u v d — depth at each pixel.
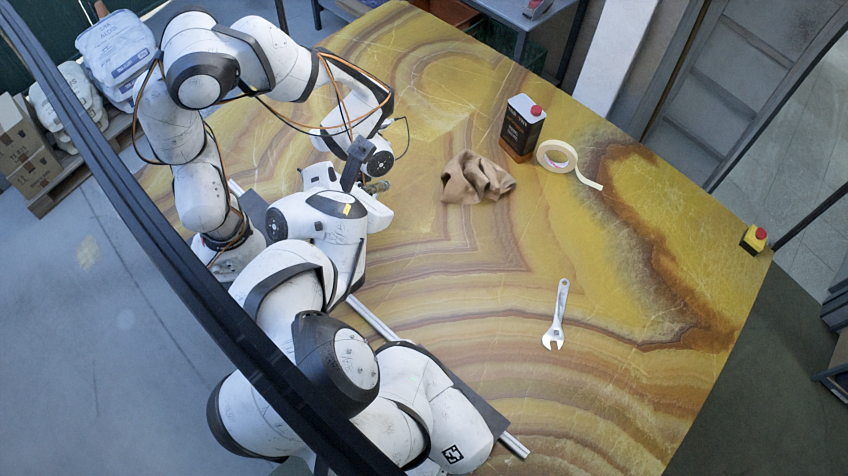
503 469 1.049
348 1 2.719
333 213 0.797
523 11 1.792
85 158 0.251
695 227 1.379
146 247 0.224
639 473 1.039
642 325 1.225
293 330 0.480
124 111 2.476
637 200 1.418
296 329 0.475
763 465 1.764
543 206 1.395
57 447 1.714
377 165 1.041
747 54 1.658
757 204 2.455
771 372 1.977
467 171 1.369
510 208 1.388
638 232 1.363
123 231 2.257
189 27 0.678
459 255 1.312
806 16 1.370
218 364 1.961
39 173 2.137
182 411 1.852
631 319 1.233
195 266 0.220
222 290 0.215
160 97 0.716
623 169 1.473
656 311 1.244
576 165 1.411
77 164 2.293
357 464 0.185
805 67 1.489
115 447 1.747
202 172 0.928
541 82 1.648
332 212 0.798
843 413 1.864
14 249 2.181
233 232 1.108
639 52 1.415
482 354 1.182
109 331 1.999
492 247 1.326
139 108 0.724
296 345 0.461
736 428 1.854
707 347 1.194
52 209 2.313
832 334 2.068
